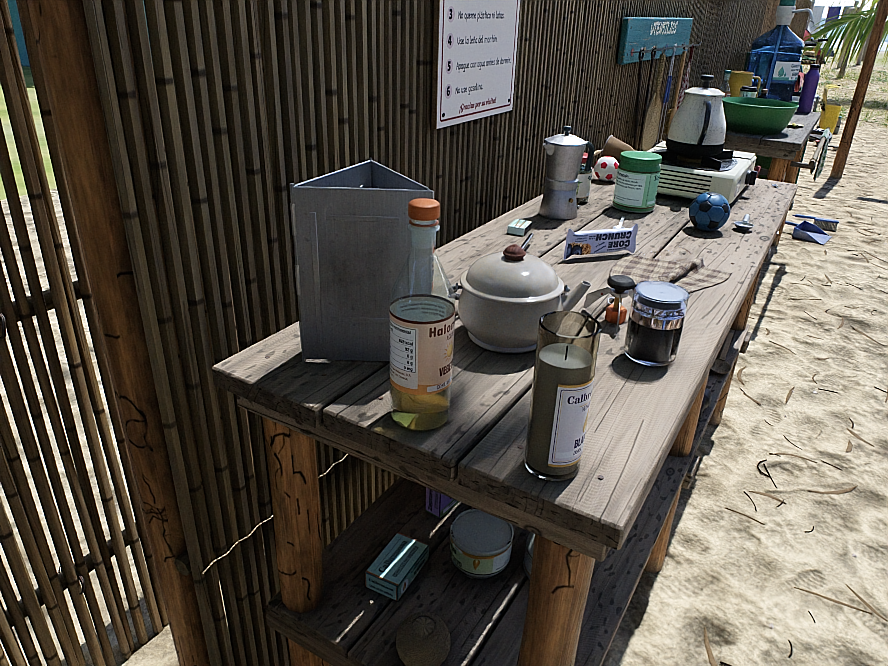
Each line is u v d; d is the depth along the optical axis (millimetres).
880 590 1622
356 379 866
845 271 3657
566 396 643
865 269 3695
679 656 1443
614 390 862
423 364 722
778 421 2295
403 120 1222
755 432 2230
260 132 932
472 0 1276
